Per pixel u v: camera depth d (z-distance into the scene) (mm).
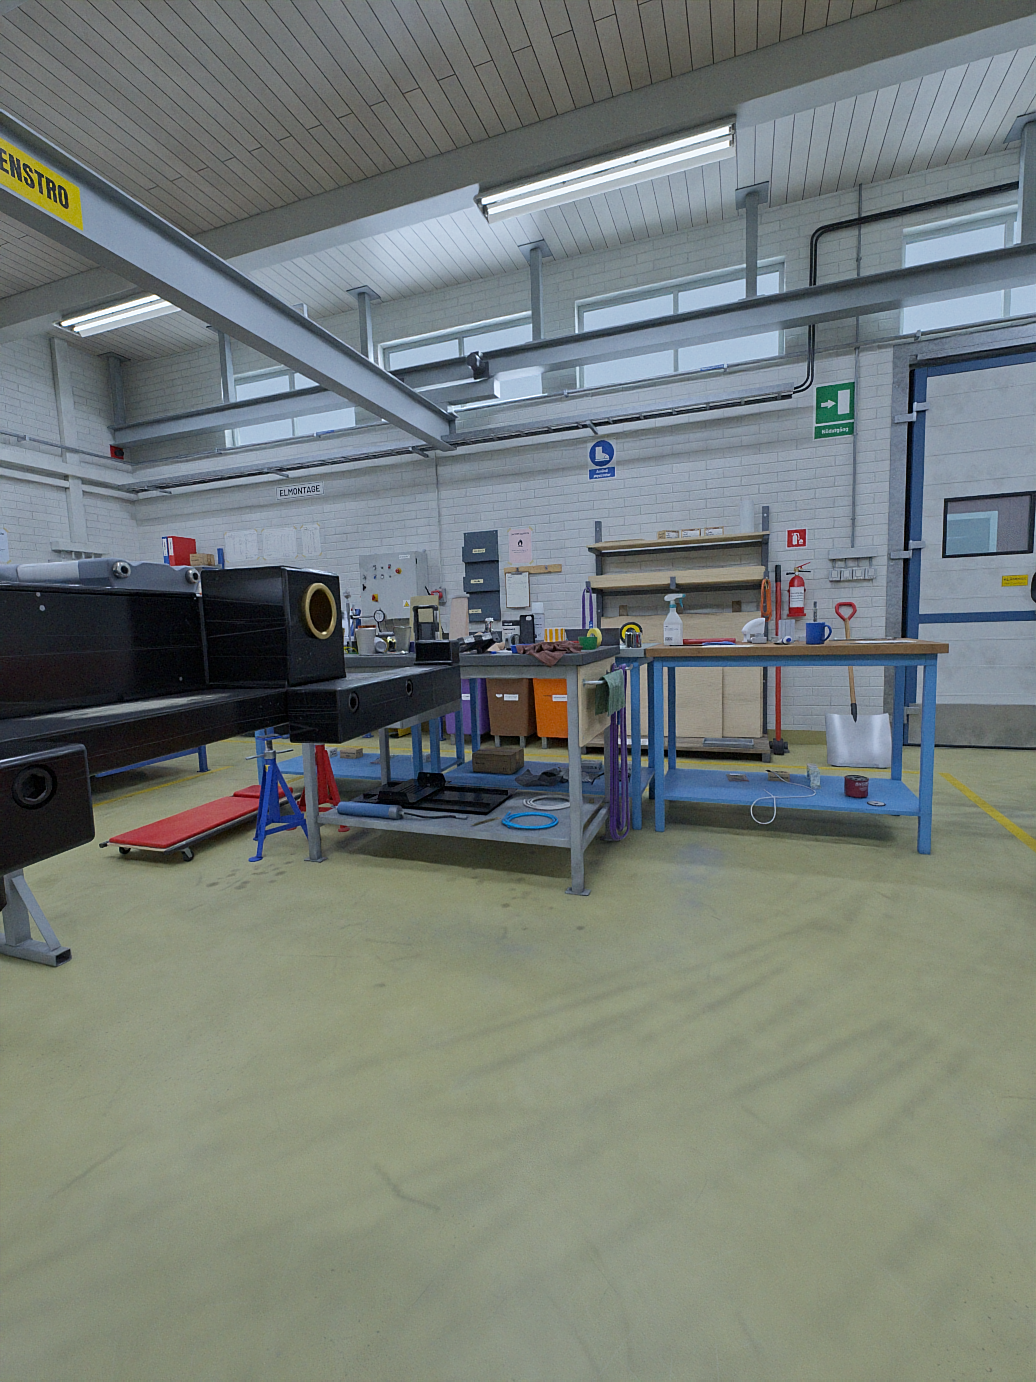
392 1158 1171
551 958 1852
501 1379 823
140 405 6770
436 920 2114
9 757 264
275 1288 946
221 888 2438
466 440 5272
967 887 2235
